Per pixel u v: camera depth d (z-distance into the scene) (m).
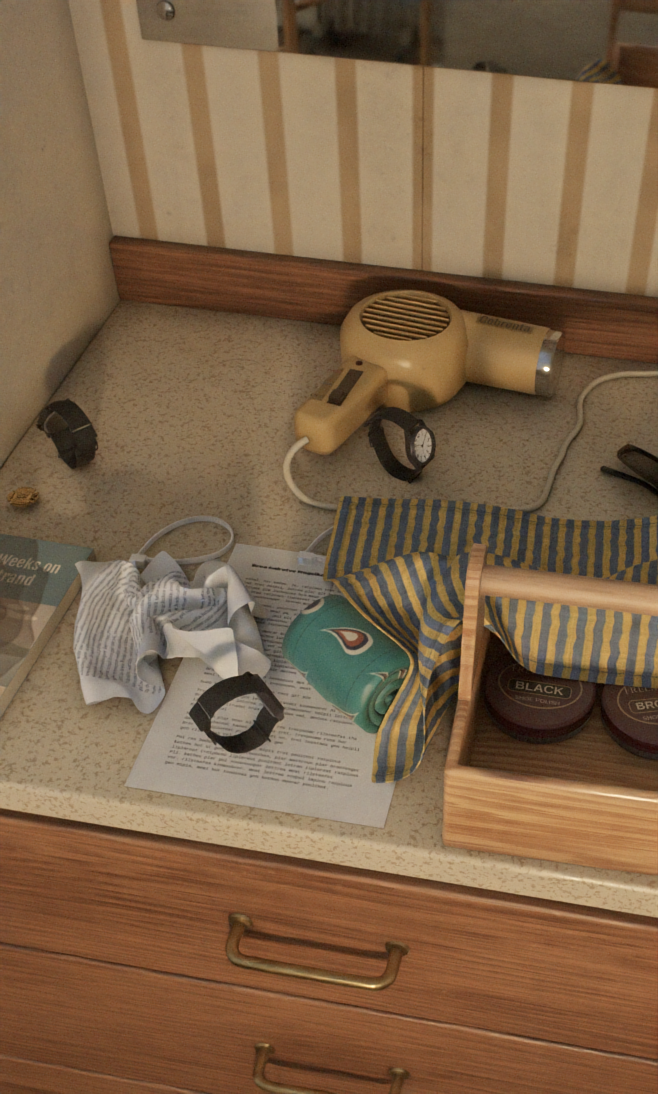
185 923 0.845
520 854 0.731
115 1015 0.973
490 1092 0.953
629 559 0.918
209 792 0.761
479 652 0.744
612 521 0.949
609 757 0.780
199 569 0.861
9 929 0.898
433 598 0.777
